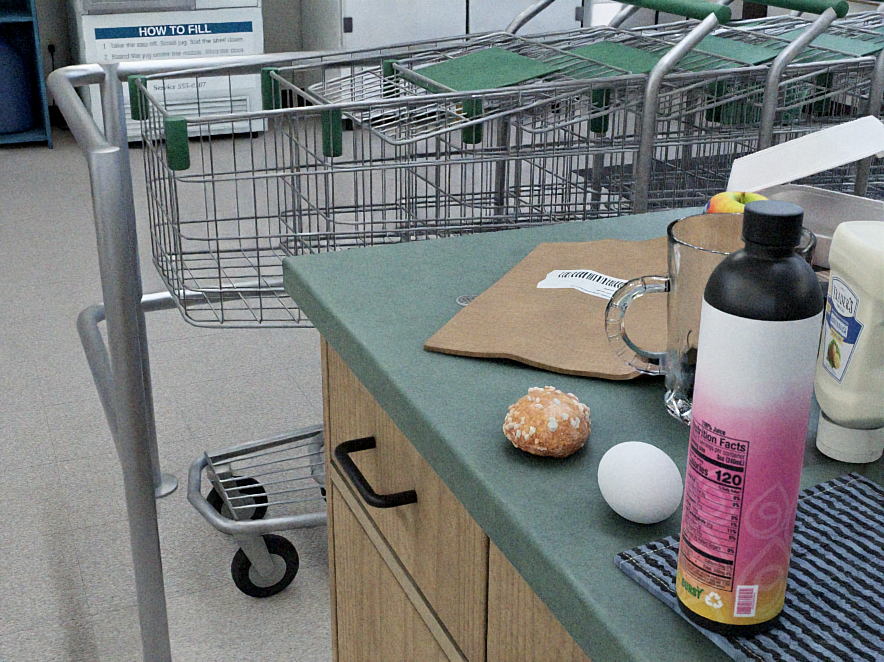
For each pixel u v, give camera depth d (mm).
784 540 551
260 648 1988
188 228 4212
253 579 2090
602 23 6749
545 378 858
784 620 580
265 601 2113
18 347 3191
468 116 1859
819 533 656
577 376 862
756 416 520
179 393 2925
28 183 4773
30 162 5096
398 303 1000
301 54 2273
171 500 2441
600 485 673
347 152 5300
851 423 721
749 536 542
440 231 2319
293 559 2108
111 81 2144
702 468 544
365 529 1085
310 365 3089
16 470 2556
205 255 3930
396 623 1034
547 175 4938
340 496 1155
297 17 6056
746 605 557
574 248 1110
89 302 3513
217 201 4541
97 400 2885
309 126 5801
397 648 1042
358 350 919
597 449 756
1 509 2403
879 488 702
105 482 2509
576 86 1865
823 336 750
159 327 3331
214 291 1799
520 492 705
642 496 647
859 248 690
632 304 989
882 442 740
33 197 4579
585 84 1868
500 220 2425
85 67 2123
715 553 551
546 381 854
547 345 900
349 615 1187
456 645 902
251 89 5426
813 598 598
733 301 508
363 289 1032
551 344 902
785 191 1227
